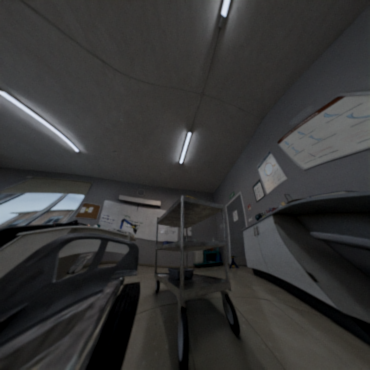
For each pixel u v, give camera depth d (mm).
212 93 2054
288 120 1859
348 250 1307
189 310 742
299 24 1637
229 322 661
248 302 889
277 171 1976
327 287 1080
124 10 1498
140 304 838
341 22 1725
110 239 594
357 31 1678
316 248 1290
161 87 1954
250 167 3011
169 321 674
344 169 1340
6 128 2834
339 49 1720
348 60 1616
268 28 1591
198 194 5196
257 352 610
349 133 1382
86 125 2527
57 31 1692
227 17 1500
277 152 1996
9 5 1690
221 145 3301
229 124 2707
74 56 1780
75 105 2220
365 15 1694
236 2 1470
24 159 3601
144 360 556
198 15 1476
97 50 1693
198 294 597
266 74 1832
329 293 1058
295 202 1133
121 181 4663
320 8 1622
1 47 1922
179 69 1729
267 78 1866
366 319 1046
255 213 2545
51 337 301
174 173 4314
